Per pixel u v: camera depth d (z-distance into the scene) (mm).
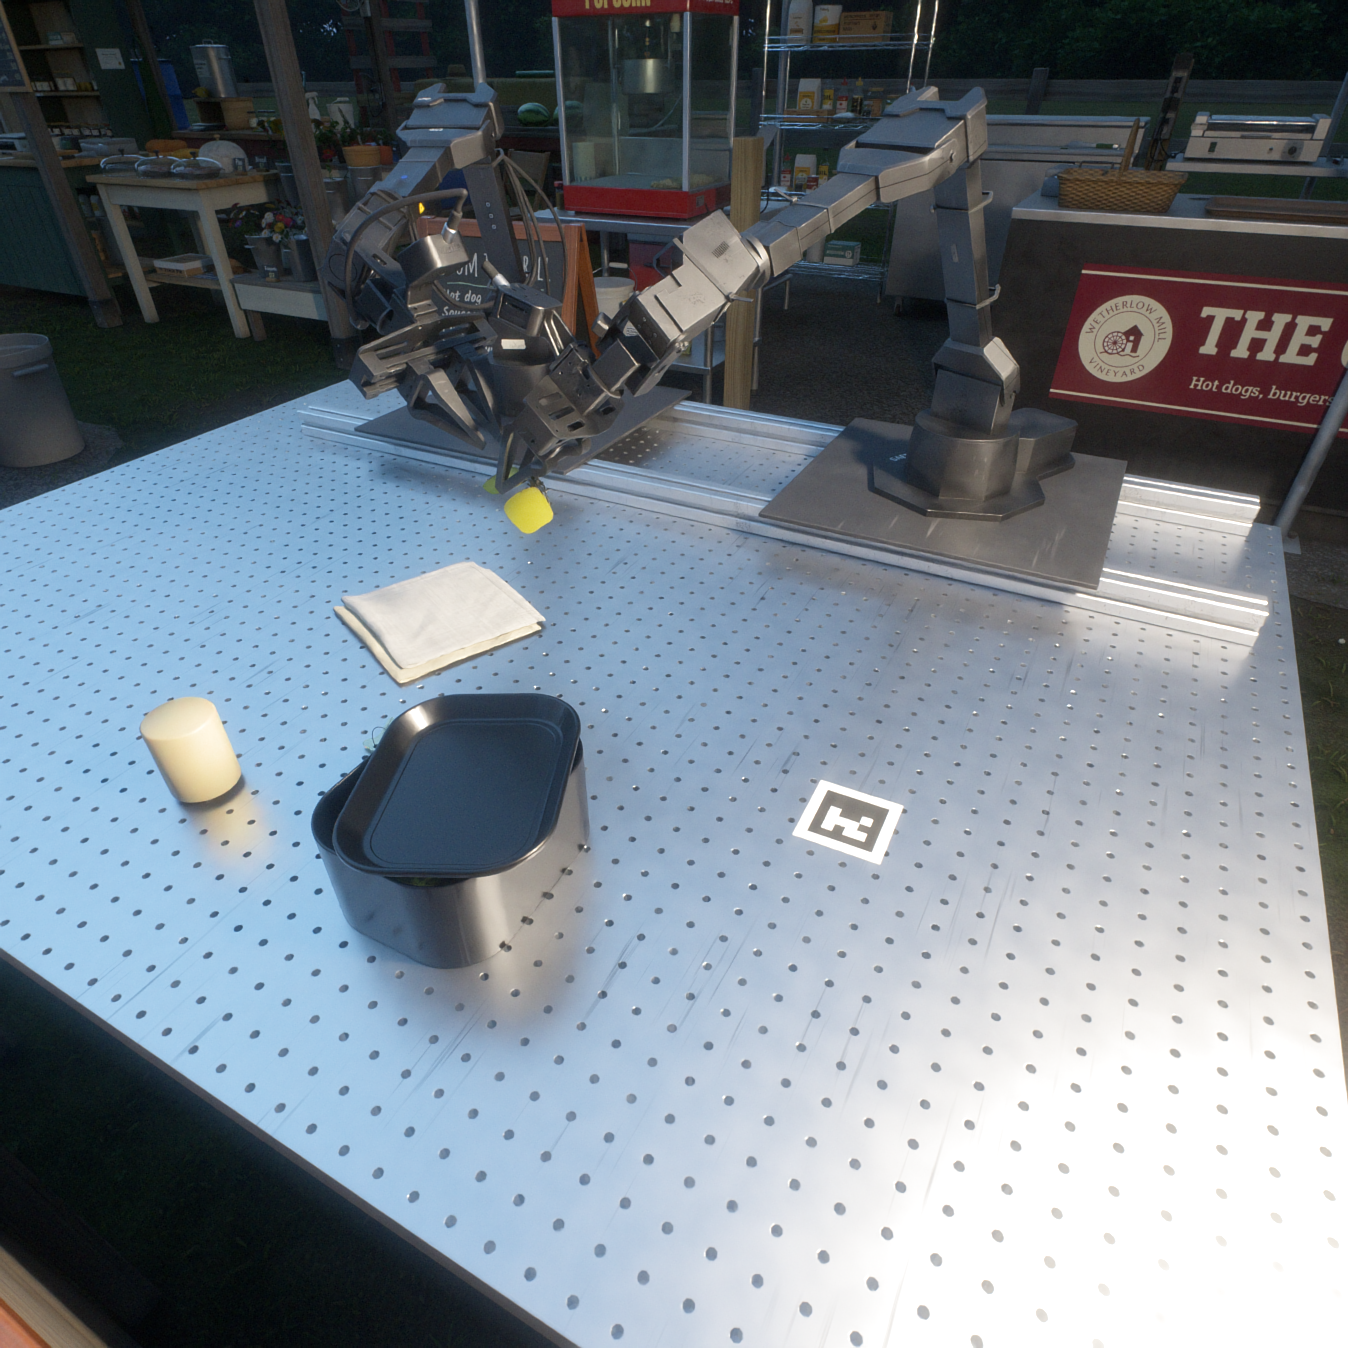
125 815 675
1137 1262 416
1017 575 932
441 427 773
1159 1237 425
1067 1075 494
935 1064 503
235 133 6463
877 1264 417
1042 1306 402
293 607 935
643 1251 423
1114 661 832
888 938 575
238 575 992
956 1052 506
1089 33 43852
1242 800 674
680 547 1035
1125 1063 499
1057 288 2676
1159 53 42785
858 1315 400
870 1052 507
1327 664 2160
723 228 682
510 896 557
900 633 877
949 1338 392
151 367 4455
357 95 7602
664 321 666
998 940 571
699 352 3613
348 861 510
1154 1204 437
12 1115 1268
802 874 620
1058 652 845
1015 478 1058
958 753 725
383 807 570
